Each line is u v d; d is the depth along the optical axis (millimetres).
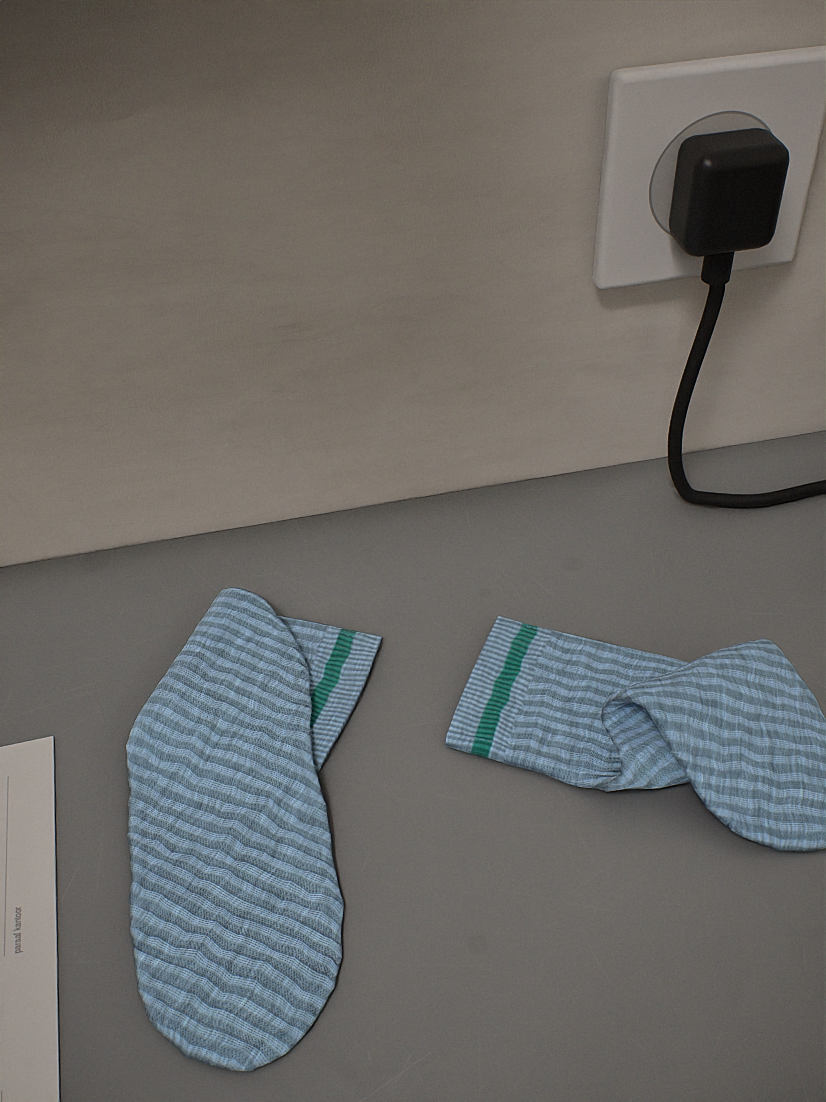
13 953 344
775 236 432
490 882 357
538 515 485
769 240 405
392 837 371
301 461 472
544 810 376
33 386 421
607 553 466
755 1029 320
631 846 365
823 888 351
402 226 408
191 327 418
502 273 430
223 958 335
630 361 473
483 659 420
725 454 511
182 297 409
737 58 383
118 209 381
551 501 492
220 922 344
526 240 423
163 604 454
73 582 465
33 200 373
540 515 485
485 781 385
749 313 469
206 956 336
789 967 333
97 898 358
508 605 446
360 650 426
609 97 384
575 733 393
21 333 405
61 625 447
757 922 344
